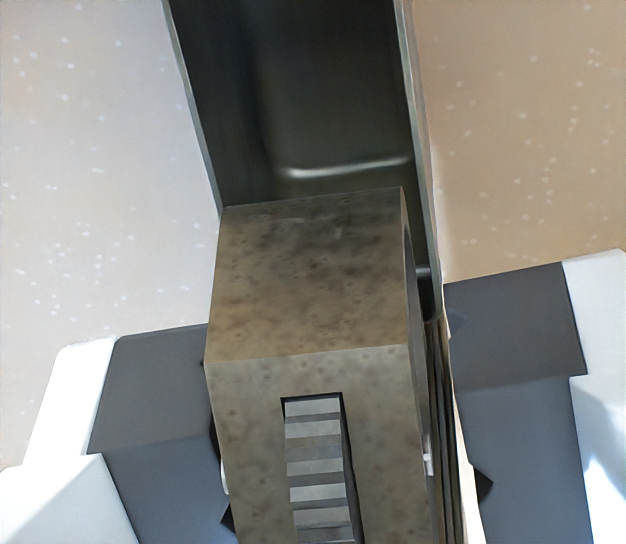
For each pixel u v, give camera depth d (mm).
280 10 116
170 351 104
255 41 118
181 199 132
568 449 94
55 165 130
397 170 127
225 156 104
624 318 94
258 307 85
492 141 126
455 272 138
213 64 103
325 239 89
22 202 133
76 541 94
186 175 130
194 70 95
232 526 100
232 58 112
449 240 135
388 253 87
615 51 119
